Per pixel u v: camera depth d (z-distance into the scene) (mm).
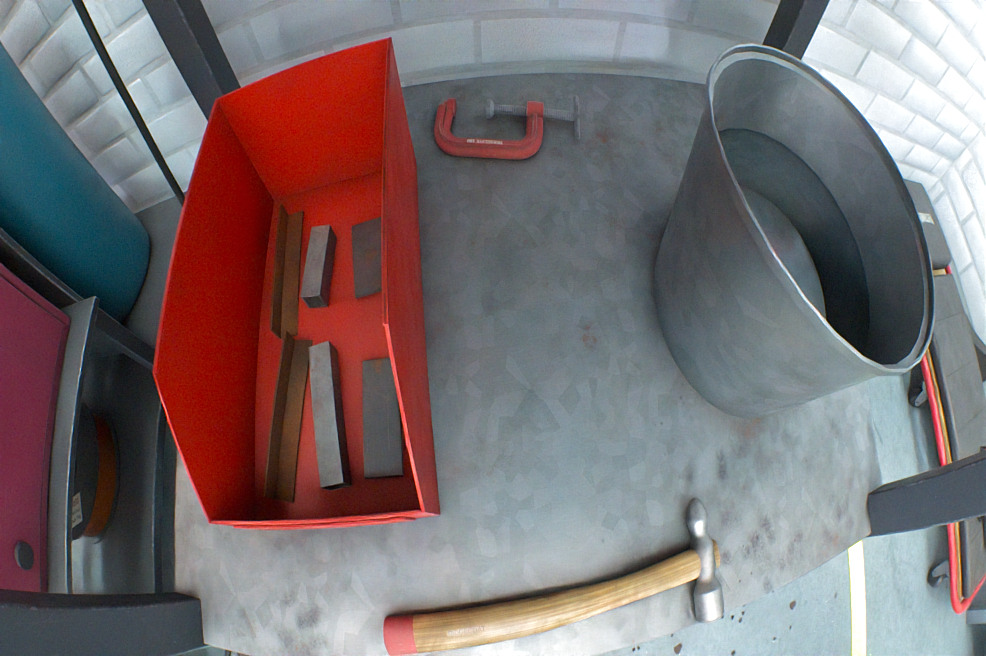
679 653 479
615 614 331
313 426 386
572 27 535
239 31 441
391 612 335
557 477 373
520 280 435
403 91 535
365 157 458
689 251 315
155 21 295
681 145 500
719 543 345
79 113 406
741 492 359
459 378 403
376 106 399
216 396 320
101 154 503
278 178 447
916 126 571
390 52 326
